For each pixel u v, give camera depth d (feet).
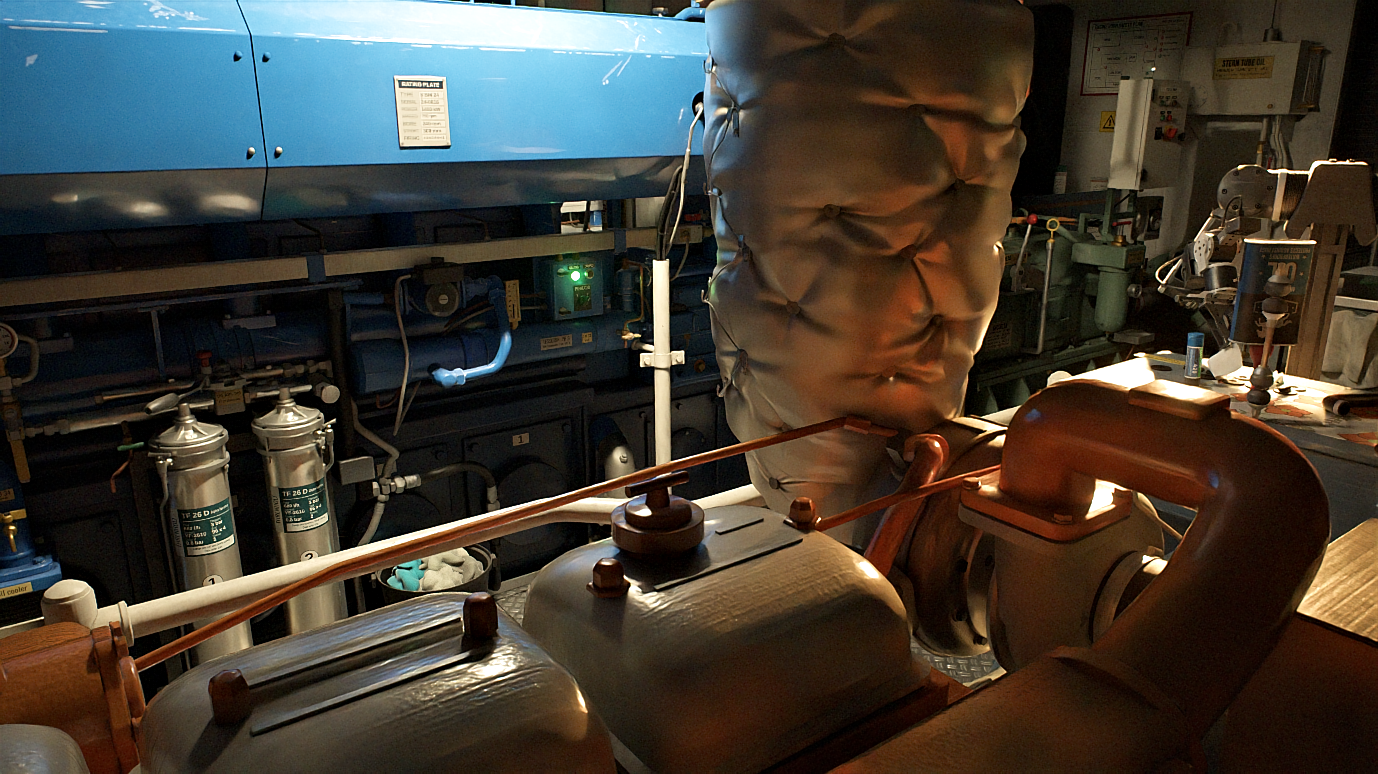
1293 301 4.874
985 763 1.860
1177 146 13.741
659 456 8.205
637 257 9.552
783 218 3.534
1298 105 15.833
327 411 7.560
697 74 7.276
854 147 3.346
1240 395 5.287
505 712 1.770
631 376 9.685
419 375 7.222
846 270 3.503
